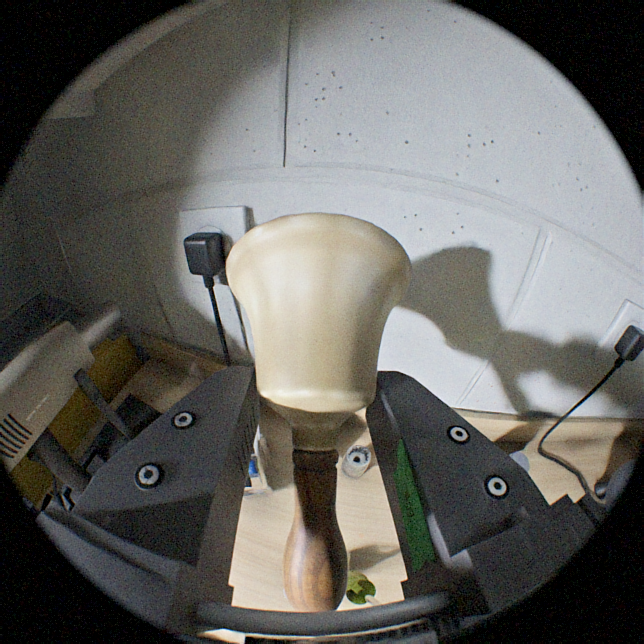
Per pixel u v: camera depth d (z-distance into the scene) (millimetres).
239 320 269
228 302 257
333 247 69
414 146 124
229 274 89
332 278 71
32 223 319
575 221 102
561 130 68
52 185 213
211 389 72
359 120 122
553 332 162
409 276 90
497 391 226
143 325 354
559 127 67
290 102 124
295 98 122
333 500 65
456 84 83
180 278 256
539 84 55
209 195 184
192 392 69
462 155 116
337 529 61
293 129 139
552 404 211
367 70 95
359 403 71
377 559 159
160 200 196
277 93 118
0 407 58
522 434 242
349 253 70
